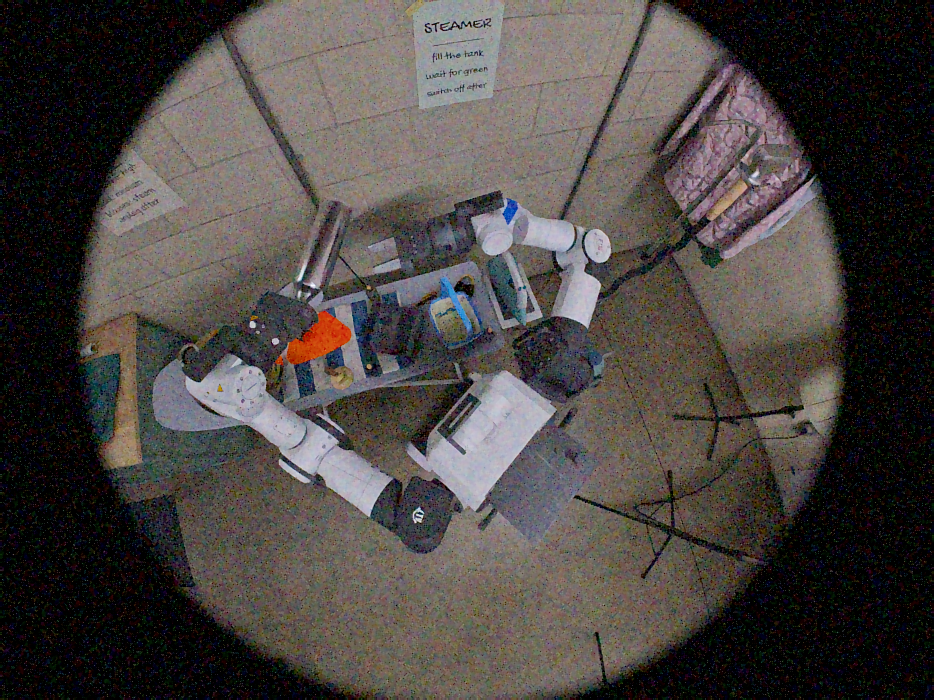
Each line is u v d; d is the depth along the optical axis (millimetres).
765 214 991
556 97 988
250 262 1262
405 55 744
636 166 1451
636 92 1040
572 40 813
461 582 1724
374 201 1187
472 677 1553
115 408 1118
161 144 708
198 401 914
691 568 1728
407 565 1749
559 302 766
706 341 2171
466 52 778
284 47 633
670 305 2251
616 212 1808
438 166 1126
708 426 1993
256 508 1823
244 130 779
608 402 2042
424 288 1288
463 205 640
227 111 715
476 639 1626
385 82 794
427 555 1768
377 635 1624
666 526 1461
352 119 863
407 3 630
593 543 1789
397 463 1922
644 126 1212
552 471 617
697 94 1100
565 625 1647
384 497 629
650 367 2113
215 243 1101
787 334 1631
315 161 948
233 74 640
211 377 481
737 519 1808
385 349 1151
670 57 920
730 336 2049
